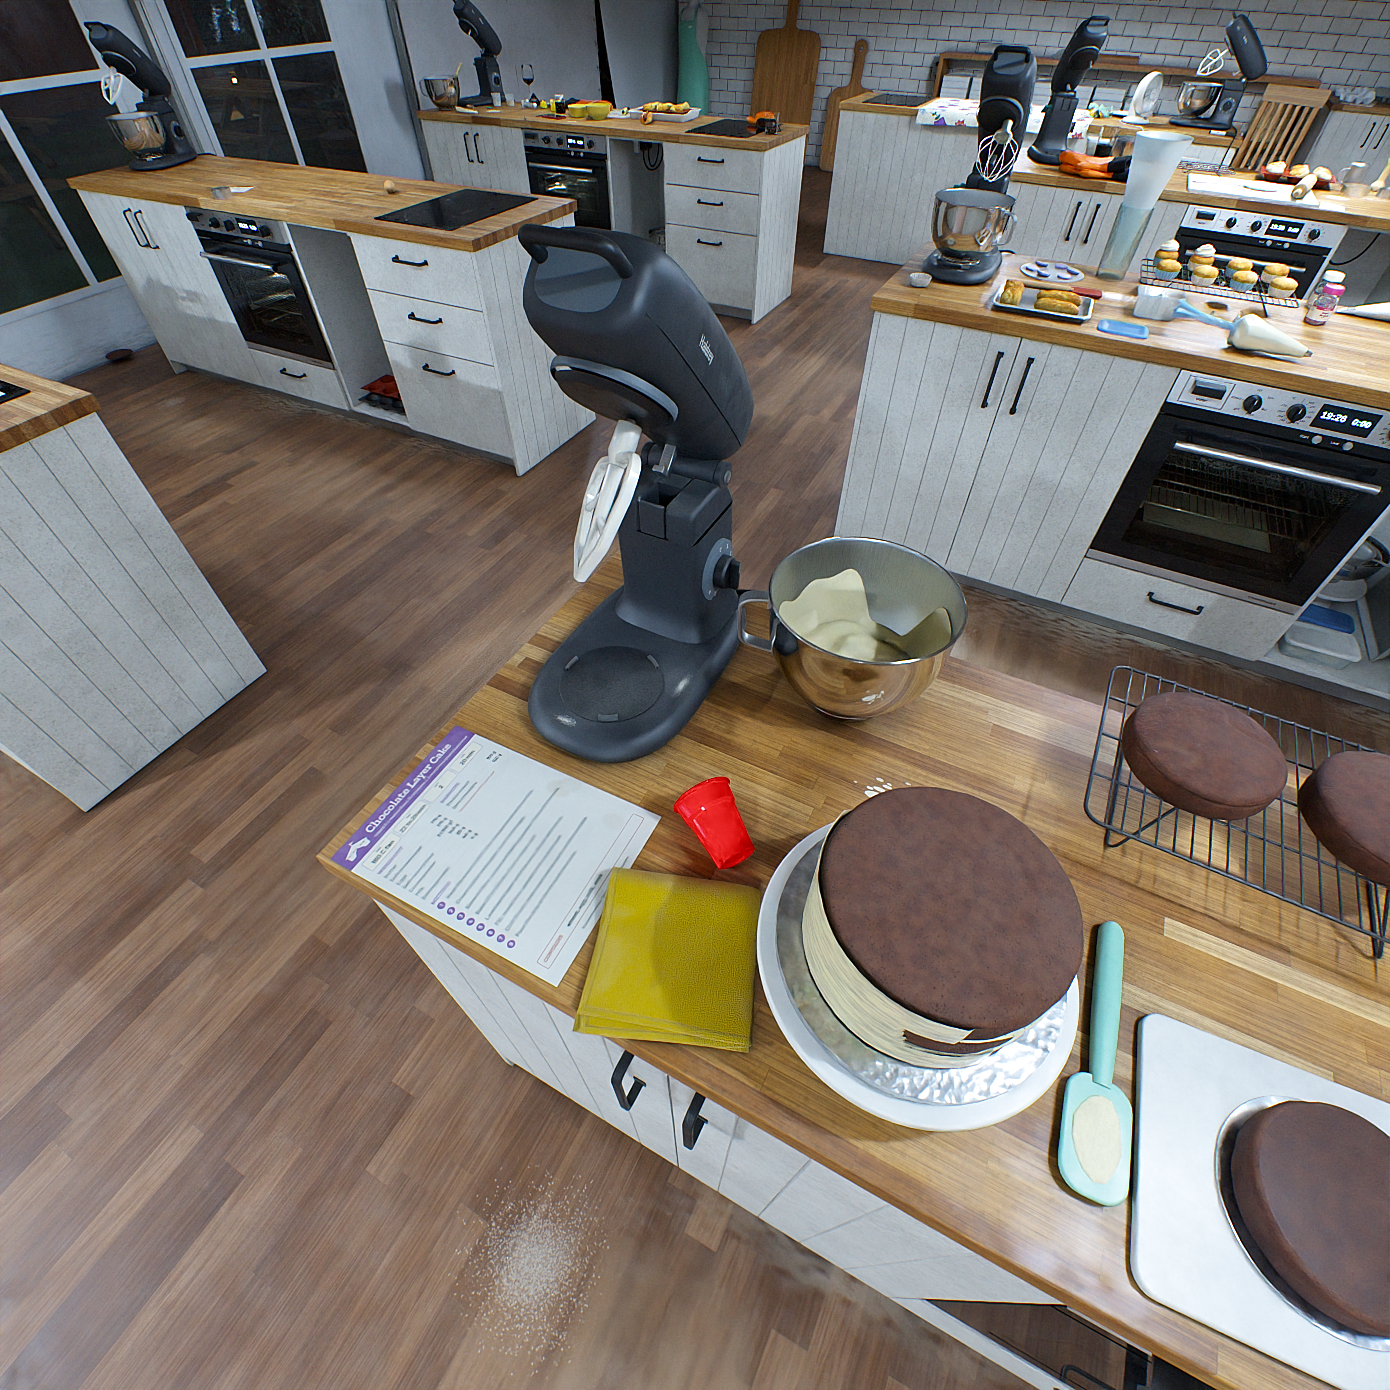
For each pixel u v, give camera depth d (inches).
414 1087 54.59
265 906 64.90
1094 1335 23.80
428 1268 46.90
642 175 168.21
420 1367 43.45
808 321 166.98
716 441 29.82
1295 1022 24.28
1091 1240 20.13
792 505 111.65
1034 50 236.14
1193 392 66.78
